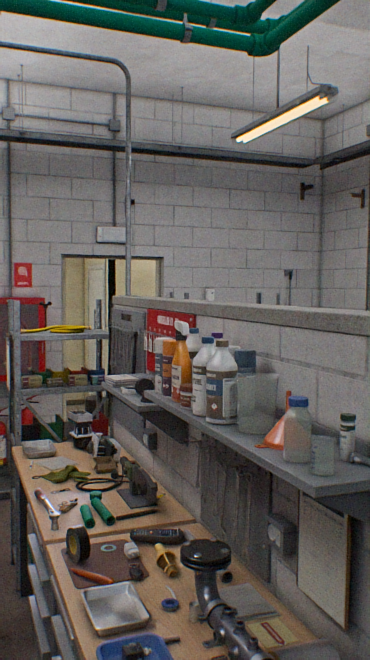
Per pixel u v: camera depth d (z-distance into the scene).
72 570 1.933
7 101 5.216
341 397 1.480
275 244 6.294
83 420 3.390
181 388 1.892
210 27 2.479
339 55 4.619
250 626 1.643
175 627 1.638
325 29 3.412
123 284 7.680
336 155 5.616
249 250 6.189
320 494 1.171
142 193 5.735
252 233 6.188
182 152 5.462
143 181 5.731
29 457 3.210
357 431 1.423
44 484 2.802
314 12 2.095
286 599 1.749
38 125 5.346
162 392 2.158
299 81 5.211
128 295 3.564
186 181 5.888
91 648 1.540
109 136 5.583
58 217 5.466
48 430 3.544
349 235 6.023
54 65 4.881
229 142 6.024
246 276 6.198
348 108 5.985
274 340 1.788
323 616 1.571
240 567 1.991
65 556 2.053
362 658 1.421
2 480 5.317
